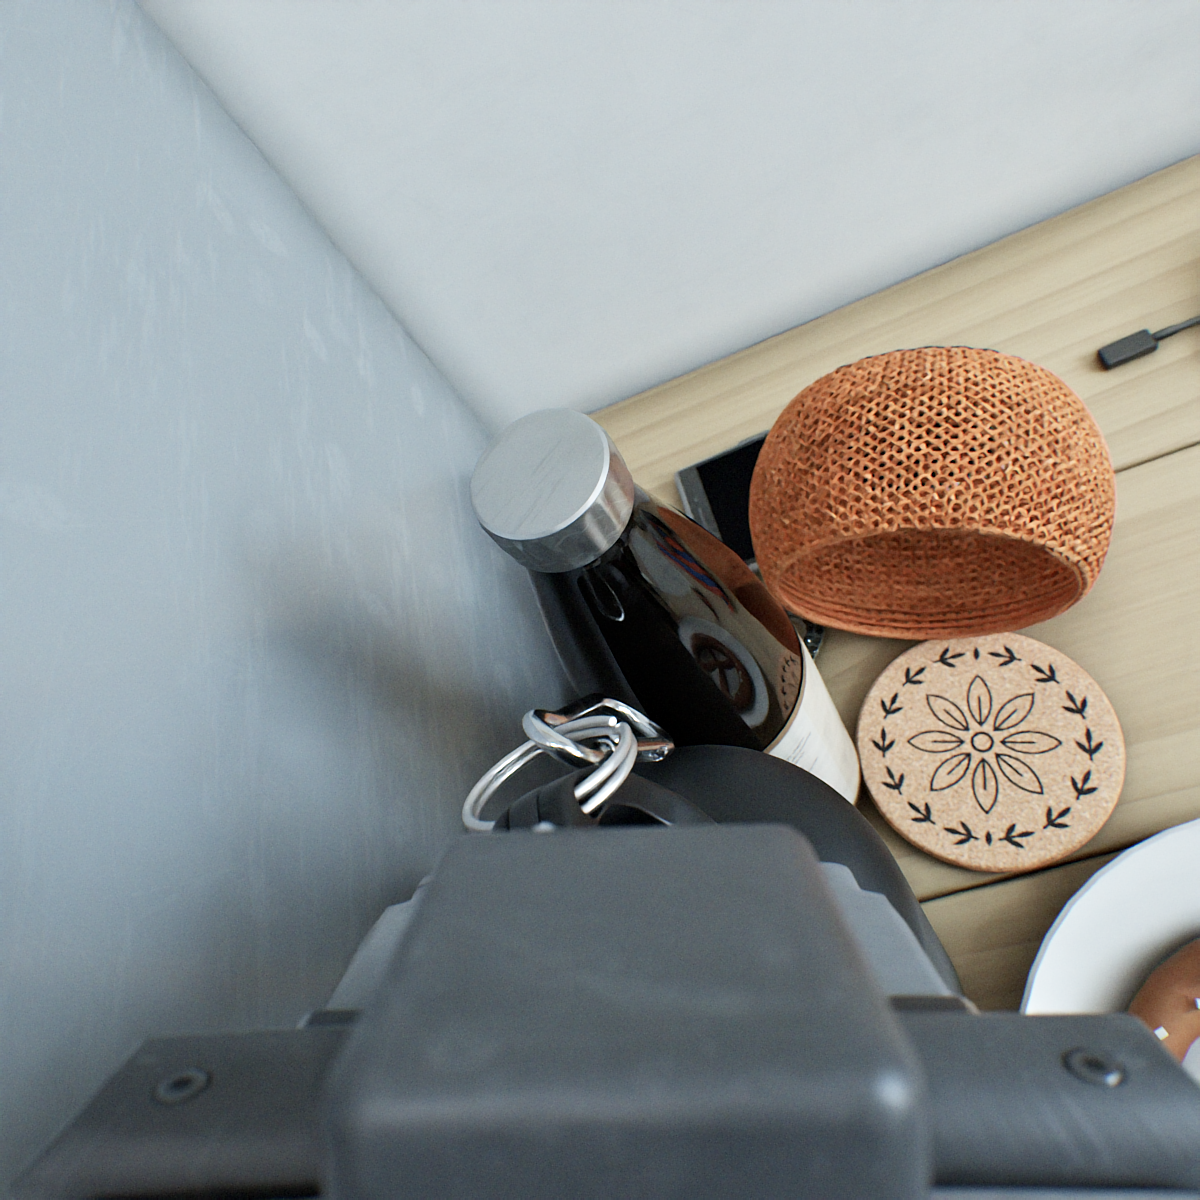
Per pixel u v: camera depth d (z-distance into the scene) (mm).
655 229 451
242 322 315
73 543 209
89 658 201
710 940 61
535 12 358
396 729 315
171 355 269
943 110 430
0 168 232
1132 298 455
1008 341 468
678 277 478
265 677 256
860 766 399
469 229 431
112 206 269
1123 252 467
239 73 356
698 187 436
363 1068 50
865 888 182
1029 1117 77
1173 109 457
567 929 63
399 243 430
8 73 249
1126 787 368
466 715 372
